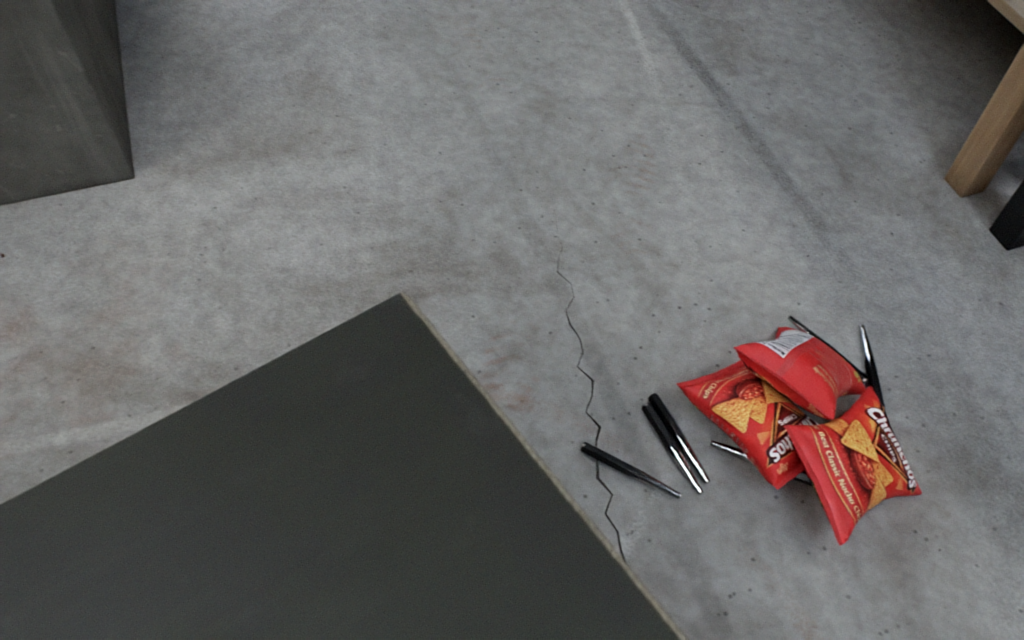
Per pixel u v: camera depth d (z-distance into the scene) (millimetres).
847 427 955
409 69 1432
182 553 316
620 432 1041
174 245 1193
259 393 357
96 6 1322
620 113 1384
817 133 1370
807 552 959
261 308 1134
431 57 1453
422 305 1145
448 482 336
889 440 969
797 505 992
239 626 301
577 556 320
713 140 1353
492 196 1267
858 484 924
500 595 311
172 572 312
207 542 319
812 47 1501
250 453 341
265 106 1368
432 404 356
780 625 911
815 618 916
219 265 1175
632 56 1471
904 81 1453
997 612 926
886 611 923
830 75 1457
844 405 1073
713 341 1125
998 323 1156
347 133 1337
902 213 1271
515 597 310
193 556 316
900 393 1086
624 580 315
